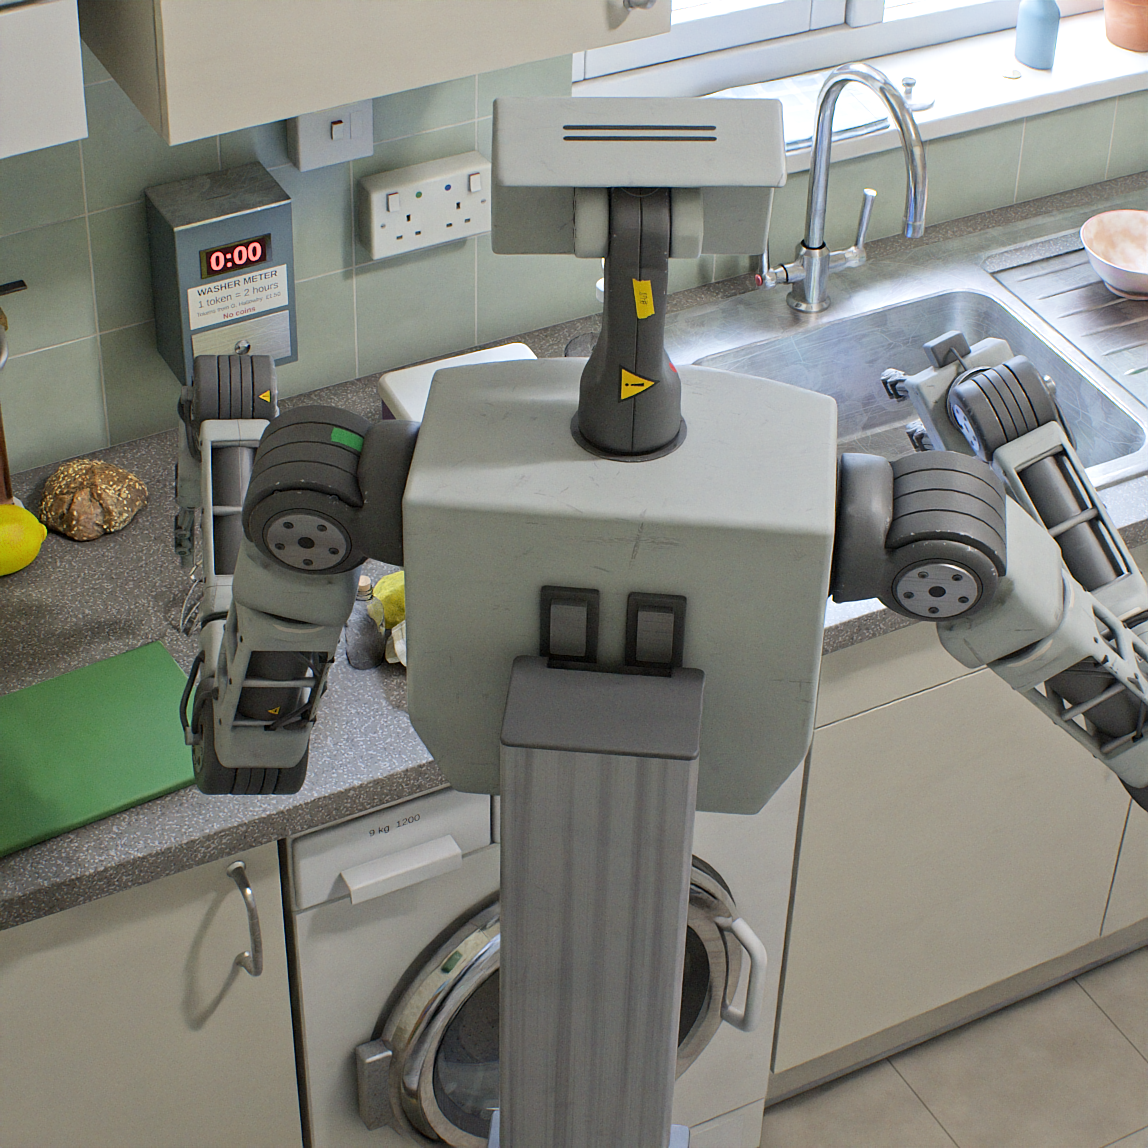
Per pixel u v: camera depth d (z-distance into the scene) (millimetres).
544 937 1848
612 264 1695
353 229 2839
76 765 2432
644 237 1683
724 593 1772
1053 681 1951
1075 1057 3375
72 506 2713
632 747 1729
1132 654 1966
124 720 2483
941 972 3197
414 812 2551
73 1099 2566
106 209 2670
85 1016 2504
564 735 1737
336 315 2897
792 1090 3310
